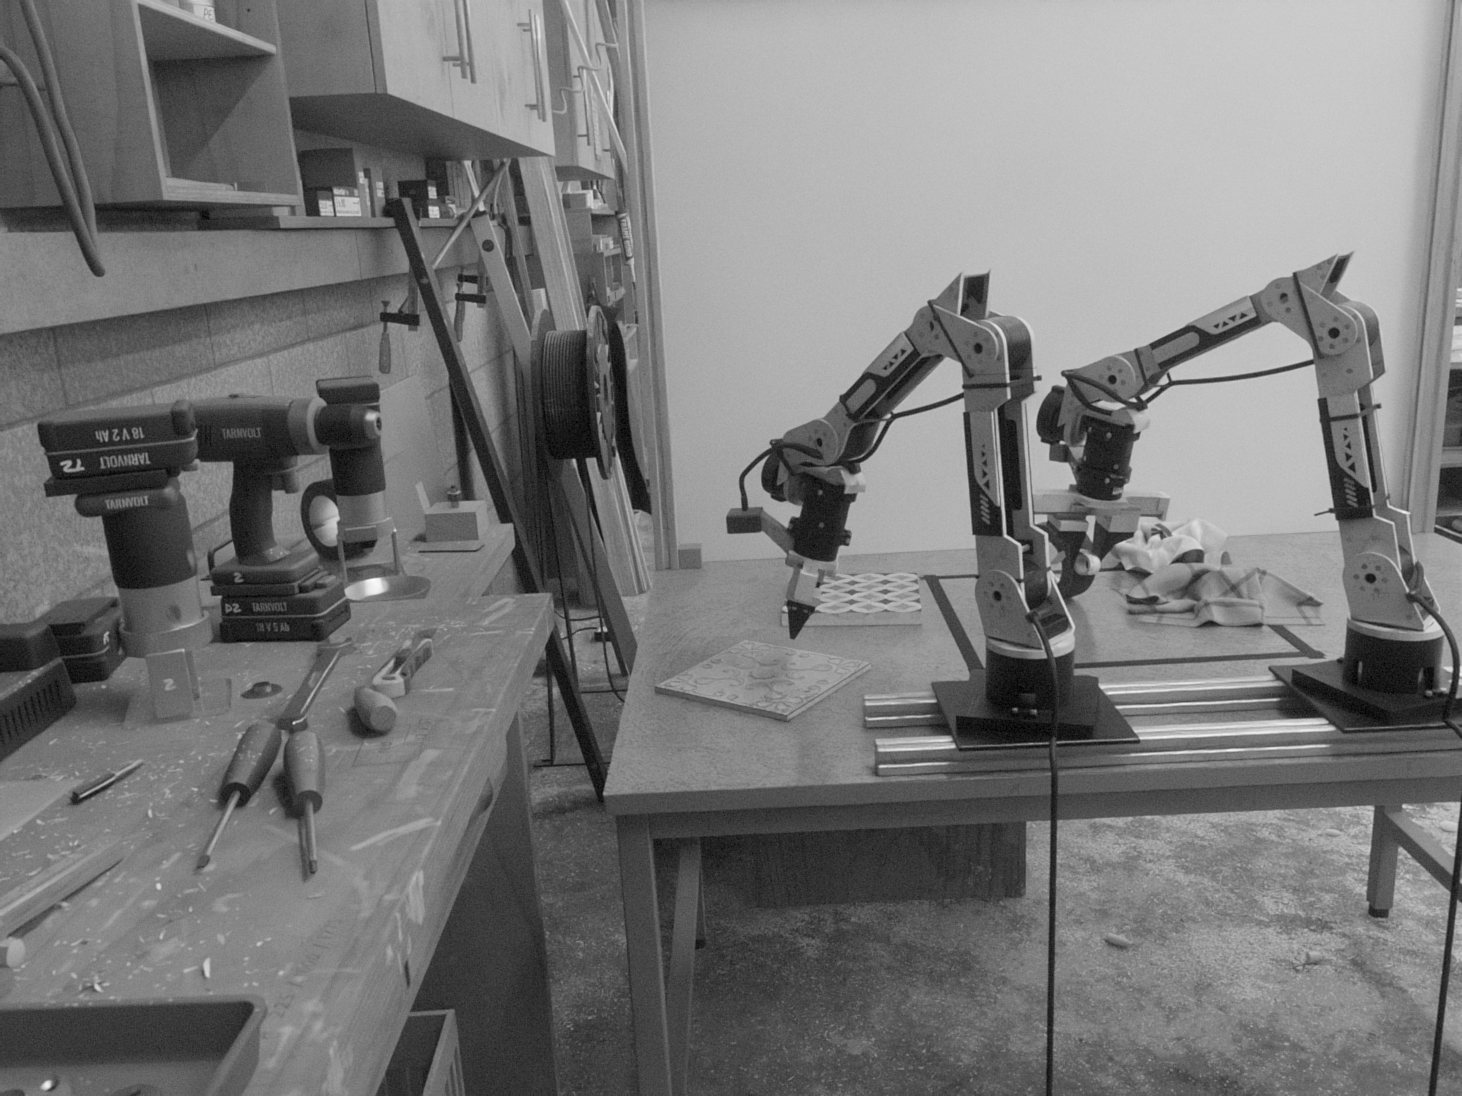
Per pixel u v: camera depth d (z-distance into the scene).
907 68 1.940
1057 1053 1.962
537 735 3.312
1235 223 2.001
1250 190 1.987
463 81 2.408
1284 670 1.425
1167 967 2.165
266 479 1.281
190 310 1.875
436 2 2.212
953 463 2.103
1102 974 2.157
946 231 2.004
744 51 1.933
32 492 1.435
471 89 2.480
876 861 2.398
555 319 4.242
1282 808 1.298
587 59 4.069
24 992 0.702
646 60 1.924
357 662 1.224
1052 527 1.535
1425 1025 1.983
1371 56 1.935
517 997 1.488
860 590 1.870
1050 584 1.334
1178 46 1.931
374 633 1.312
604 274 4.508
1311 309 1.283
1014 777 1.278
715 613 1.862
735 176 1.982
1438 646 1.296
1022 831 2.383
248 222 1.910
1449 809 2.665
